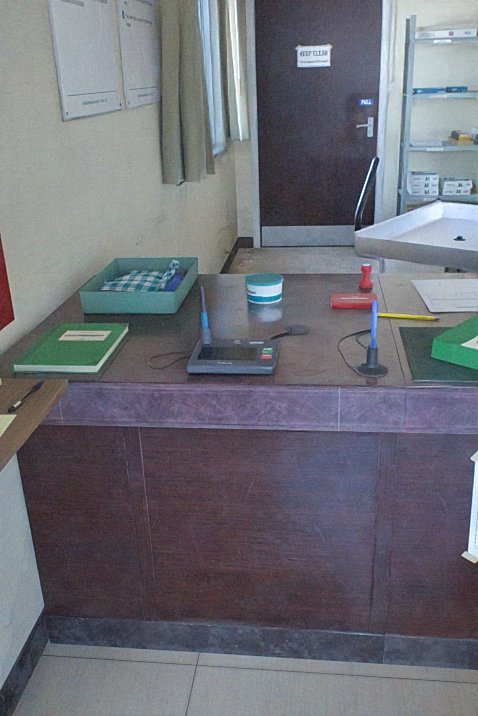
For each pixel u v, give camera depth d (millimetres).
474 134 5443
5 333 1672
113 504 1725
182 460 1652
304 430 1582
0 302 1296
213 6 4856
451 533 1644
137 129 2831
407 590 1723
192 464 1653
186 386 1440
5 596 1686
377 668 1806
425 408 1398
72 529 1771
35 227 1839
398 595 1732
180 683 1785
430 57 5449
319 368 1485
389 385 1393
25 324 1784
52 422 1512
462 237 3271
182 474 1667
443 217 3709
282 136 5810
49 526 1776
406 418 1412
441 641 1765
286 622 1808
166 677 1804
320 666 1819
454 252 2777
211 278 2173
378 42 5452
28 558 1817
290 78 5628
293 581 1753
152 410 1473
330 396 1412
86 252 2237
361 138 5743
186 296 2006
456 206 3647
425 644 1775
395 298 1916
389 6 5333
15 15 1708
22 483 1733
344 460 1601
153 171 3103
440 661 1791
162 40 3039
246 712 1696
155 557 1775
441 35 5047
